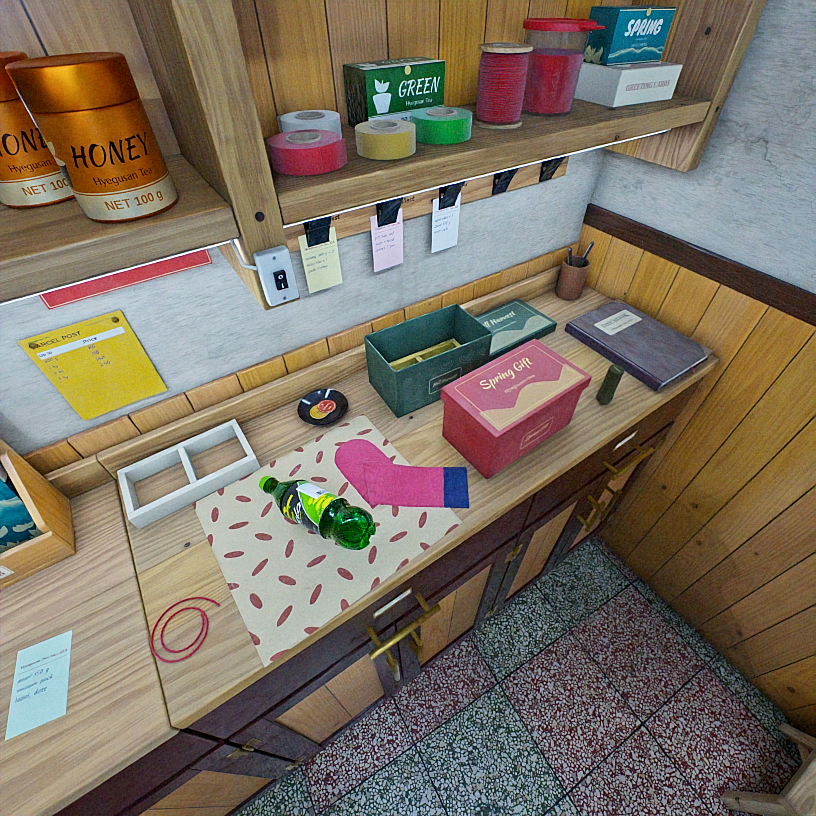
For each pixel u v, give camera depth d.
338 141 0.451
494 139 0.550
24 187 0.391
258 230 0.425
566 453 0.763
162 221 0.378
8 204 0.403
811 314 0.773
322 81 0.565
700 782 1.105
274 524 0.670
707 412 1.029
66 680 0.520
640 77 0.669
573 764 1.138
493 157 0.539
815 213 0.719
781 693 1.180
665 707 1.224
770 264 0.806
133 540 0.652
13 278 0.339
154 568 0.621
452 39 0.626
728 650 1.283
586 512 1.137
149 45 0.418
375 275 0.827
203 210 0.393
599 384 0.888
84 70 0.303
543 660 1.316
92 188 0.352
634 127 0.656
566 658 1.319
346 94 0.577
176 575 0.614
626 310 1.037
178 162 0.498
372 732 1.193
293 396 0.850
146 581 0.608
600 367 0.926
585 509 1.108
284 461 0.756
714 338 0.943
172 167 0.485
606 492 1.169
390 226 0.758
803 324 0.792
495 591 1.084
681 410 1.044
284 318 0.769
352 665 0.787
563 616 1.406
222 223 0.406
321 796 1.097
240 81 0.344
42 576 0.613
